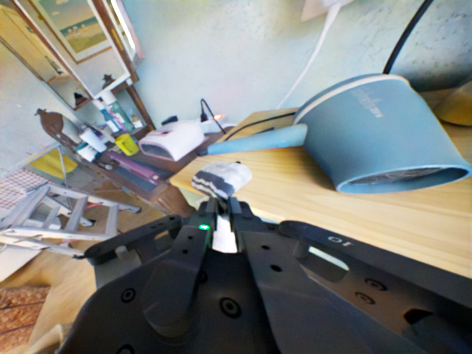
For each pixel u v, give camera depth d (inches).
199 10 10.90
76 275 42.93
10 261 51.83
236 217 2.78
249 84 13.15
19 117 49.07
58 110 54.32
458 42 6.76
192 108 19.40
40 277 48.63
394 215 4.88
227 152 10.28
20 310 35.22
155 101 22.48
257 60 11.42
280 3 8.62
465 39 6.63
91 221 56.55
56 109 53.82
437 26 6.73
